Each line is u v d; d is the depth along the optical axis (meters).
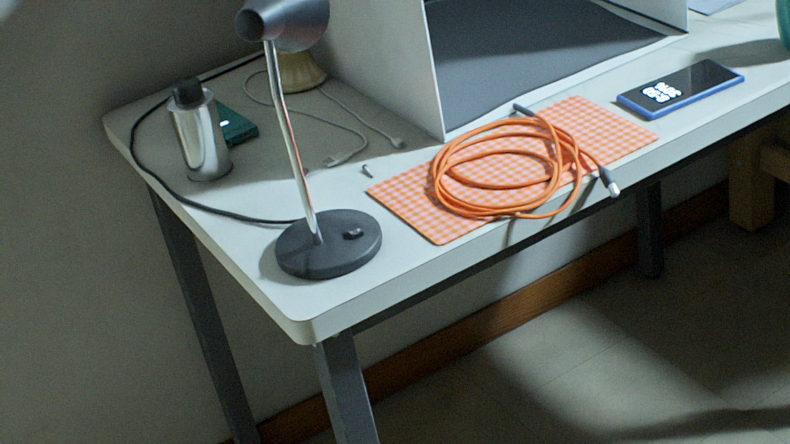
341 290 1.150
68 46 1.553
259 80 1.610
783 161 2.219
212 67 1.687
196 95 1.335
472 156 1.316
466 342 2.191
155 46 1.624
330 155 1.390
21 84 1.538
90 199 1.666
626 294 2.284
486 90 1.459
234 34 1.684
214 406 1.945
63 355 1.746
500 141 1.345
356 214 1.235
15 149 1.571
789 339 2.086
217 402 1.945
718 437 1.910
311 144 1.422
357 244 1.184
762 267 2.281
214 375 1.824
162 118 1.560
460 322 2.163
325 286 1.160
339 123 1.449
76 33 1.551
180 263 1.697
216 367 1.810
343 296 1.141
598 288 2.316
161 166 1.440
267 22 1.024
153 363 1.843
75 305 1.723
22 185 1.599
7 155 1.568
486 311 2.186
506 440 1.994
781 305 2.172
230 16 1.668
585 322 2.232
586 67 1.470
